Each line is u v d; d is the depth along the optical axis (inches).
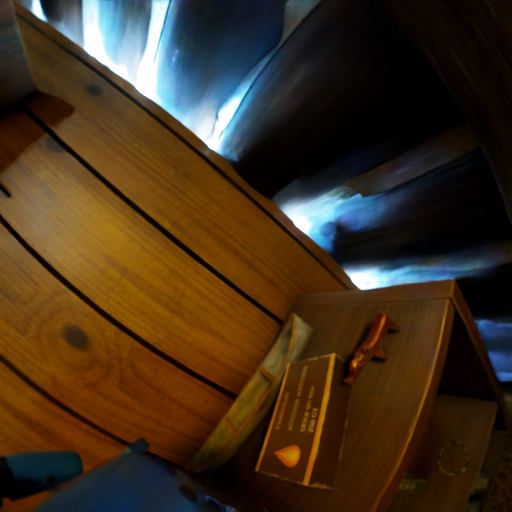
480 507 11.50
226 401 12.53
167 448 10.44
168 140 13.50
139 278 11.62
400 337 7.78
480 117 5.42
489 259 11.34
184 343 12.11
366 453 5.71
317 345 11.13
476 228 9.59
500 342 14.93
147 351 11.16
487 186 7.97
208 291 13.24
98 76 11.68
